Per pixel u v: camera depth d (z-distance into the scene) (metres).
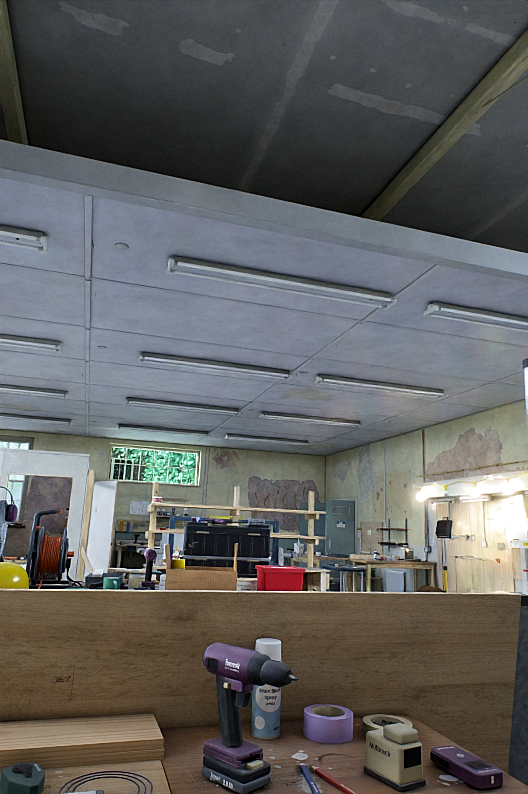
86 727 1.151
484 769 1.043
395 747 1.024
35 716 1.194
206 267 4.066
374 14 3.309
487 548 8.129
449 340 5.595
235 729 1.026
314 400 8.350
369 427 10.265
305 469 13.959
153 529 6.091
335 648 1.392
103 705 1.234
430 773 1.082
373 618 1.423
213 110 4.119
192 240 3.853
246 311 5.063
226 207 3.505
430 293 4.537
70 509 9.172
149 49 3.615
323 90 3.892
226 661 1.046
